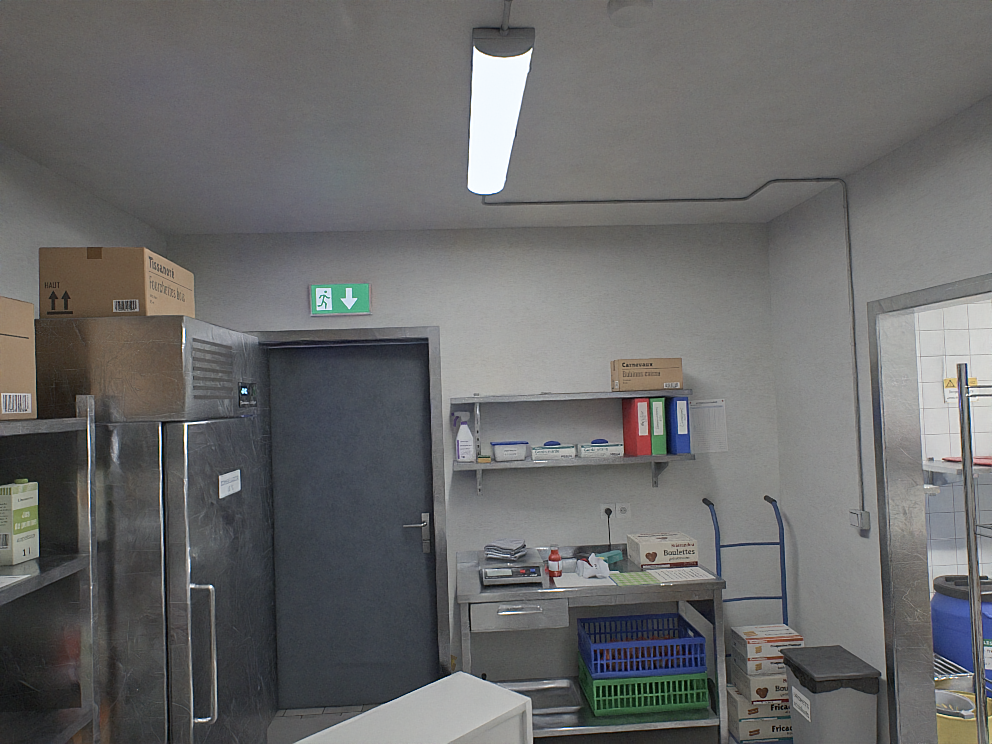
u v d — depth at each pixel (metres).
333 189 2.925
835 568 3.208
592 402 3.691
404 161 2.614
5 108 2.039
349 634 3.826
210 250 3.594
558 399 3.400
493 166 2.524
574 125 2.324
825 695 2.803
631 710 3.148
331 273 3.628
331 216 3.346
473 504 3.634
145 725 1.822
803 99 2.180
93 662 1.745
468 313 3.666
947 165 2.395
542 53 1.827
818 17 1.698
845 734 2.810
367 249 3.644
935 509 3.788
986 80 2.090
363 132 2.318
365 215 3.350
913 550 2.788
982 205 2.243
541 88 2.035
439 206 3.241
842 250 3.060
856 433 2.966
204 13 1.585
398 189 2.957
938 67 1.992
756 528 3.723
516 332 3.678
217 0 1.536
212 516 2.033
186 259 3.585
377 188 2.933
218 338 2.131
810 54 1.886
